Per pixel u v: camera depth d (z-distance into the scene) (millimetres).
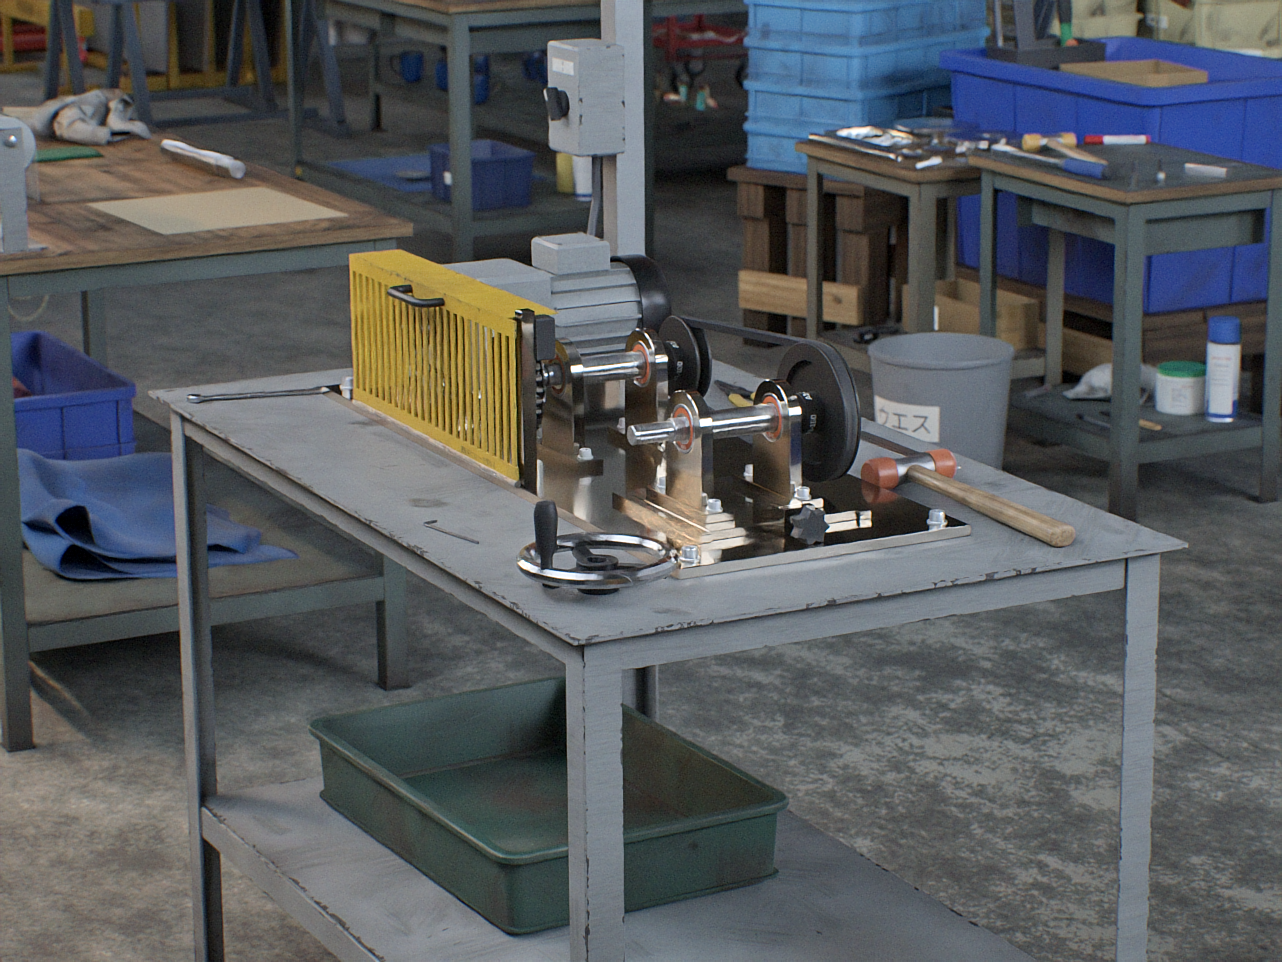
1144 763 3555
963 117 7775
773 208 8231
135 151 6235
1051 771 5207
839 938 3872
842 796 5104
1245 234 6700
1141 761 3552
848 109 7972
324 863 4125
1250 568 6324
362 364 4063
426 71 13700
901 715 5483
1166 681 5648
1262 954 4479
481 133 11971
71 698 5612
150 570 5610
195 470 4271
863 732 5400
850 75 7949
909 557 3444
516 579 3377
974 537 3518
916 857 4846
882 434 3975
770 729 5419
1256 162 7326
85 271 5224
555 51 4372
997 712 5494
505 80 11965
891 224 8092
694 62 13417
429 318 3855
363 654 5840
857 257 8059
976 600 3410
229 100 12814
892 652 5823
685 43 12866
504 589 3342
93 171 6004
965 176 7004
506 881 3868
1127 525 3560
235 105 12751
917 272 7032
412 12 8764
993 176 6900
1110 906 4653
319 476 3800
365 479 3785
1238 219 6684
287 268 5381
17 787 5178
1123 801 3553
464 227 8665
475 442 3779
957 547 3480
